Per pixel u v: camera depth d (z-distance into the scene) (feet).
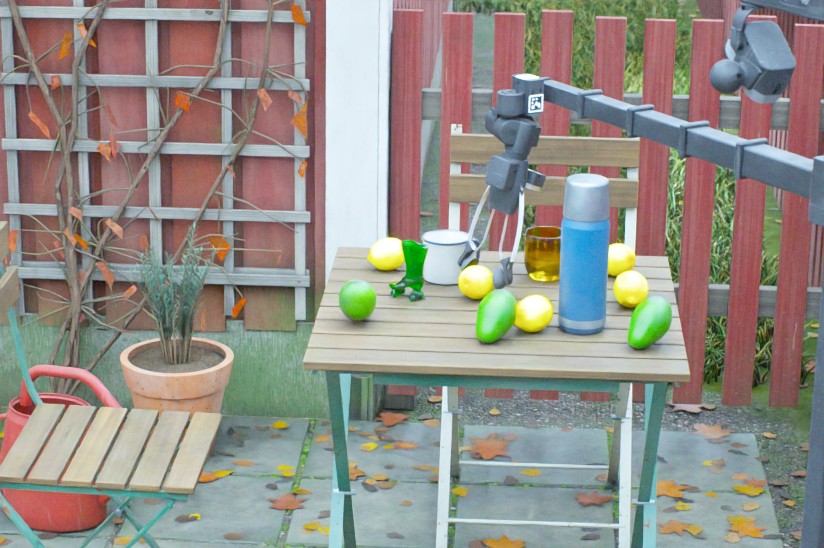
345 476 12.109
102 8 15.412
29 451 11.929
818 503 10.109
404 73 15.659
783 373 16.220
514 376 10.906
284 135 15.805
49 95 15.628
